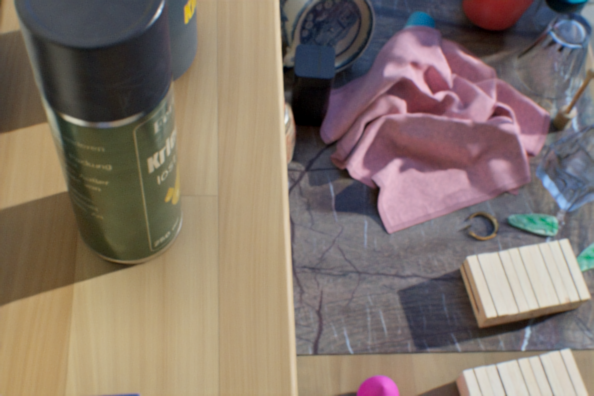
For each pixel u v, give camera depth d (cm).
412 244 101.0
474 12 115.0
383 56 107.3
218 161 53.2
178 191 47.4
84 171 41.1
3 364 46.4
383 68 105.2
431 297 98.1
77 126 37.7
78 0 34.1
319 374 93.0
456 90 109.8
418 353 95.0
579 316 98.4
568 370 91.8
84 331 47.6
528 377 91.1
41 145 52.8
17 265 49.0
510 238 102.4
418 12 111.4
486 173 105.2
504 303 94.8
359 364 93.9
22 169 51.9
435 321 96.8
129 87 35.7
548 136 109.7
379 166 105.5
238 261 50.2
